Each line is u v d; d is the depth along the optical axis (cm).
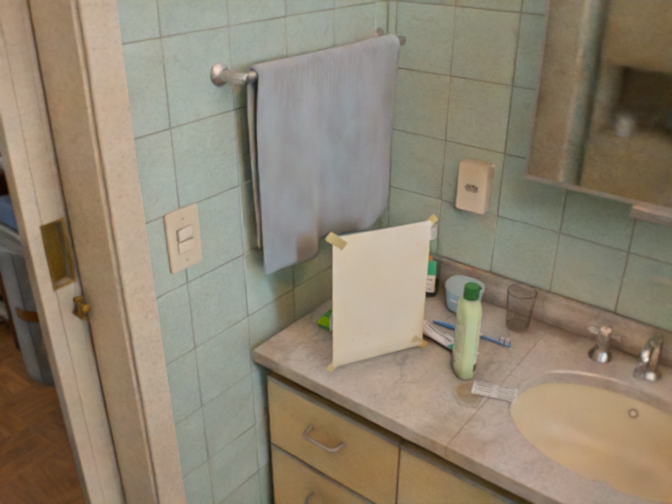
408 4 150.3
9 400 258.2
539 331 152.8
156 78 108.4
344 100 138.8
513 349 146.6
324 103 135.1
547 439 141.6
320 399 144.1
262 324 150.1
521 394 138.7
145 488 140.0
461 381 136.6
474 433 122.9
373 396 132.4
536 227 150.7
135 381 125.3
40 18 100.4
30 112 107.5
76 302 122.1
